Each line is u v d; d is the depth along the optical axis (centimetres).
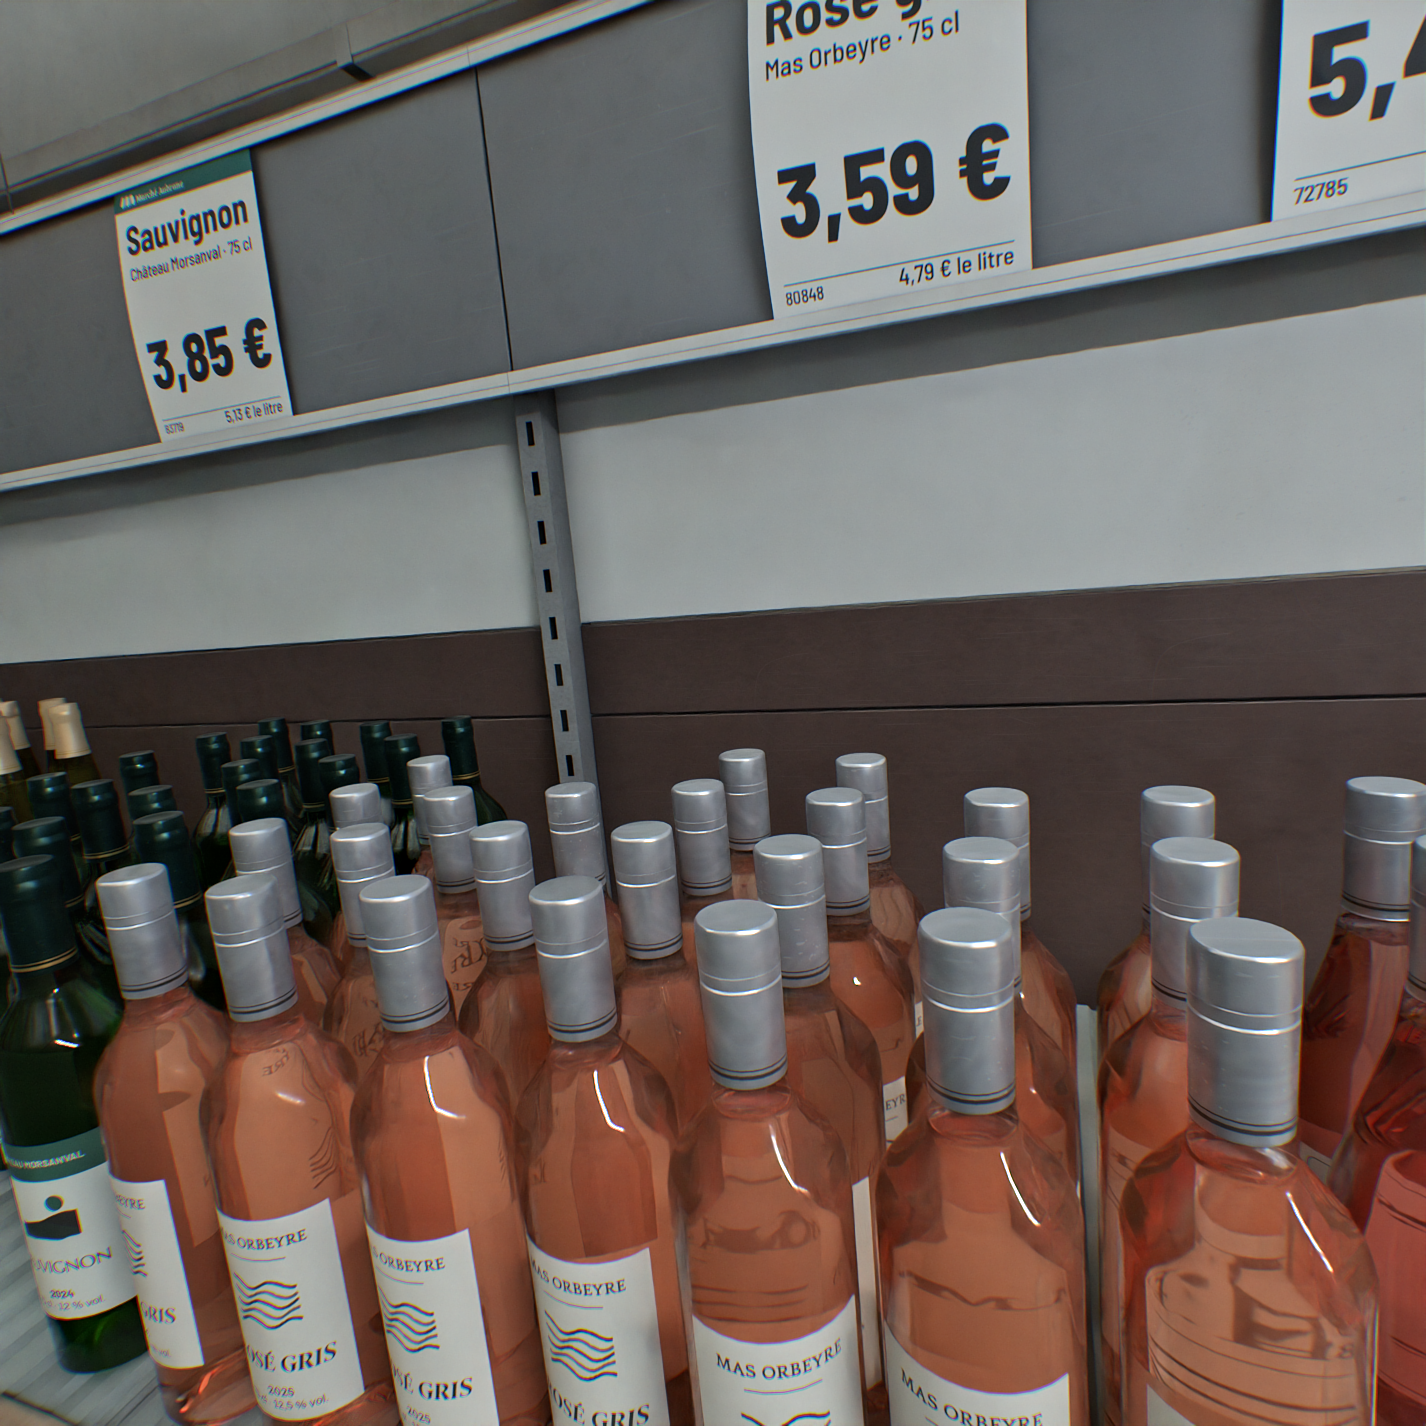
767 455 85.0
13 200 226.4
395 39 176.4
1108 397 73.6
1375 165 59.6
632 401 88.9
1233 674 73.8
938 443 79.1
